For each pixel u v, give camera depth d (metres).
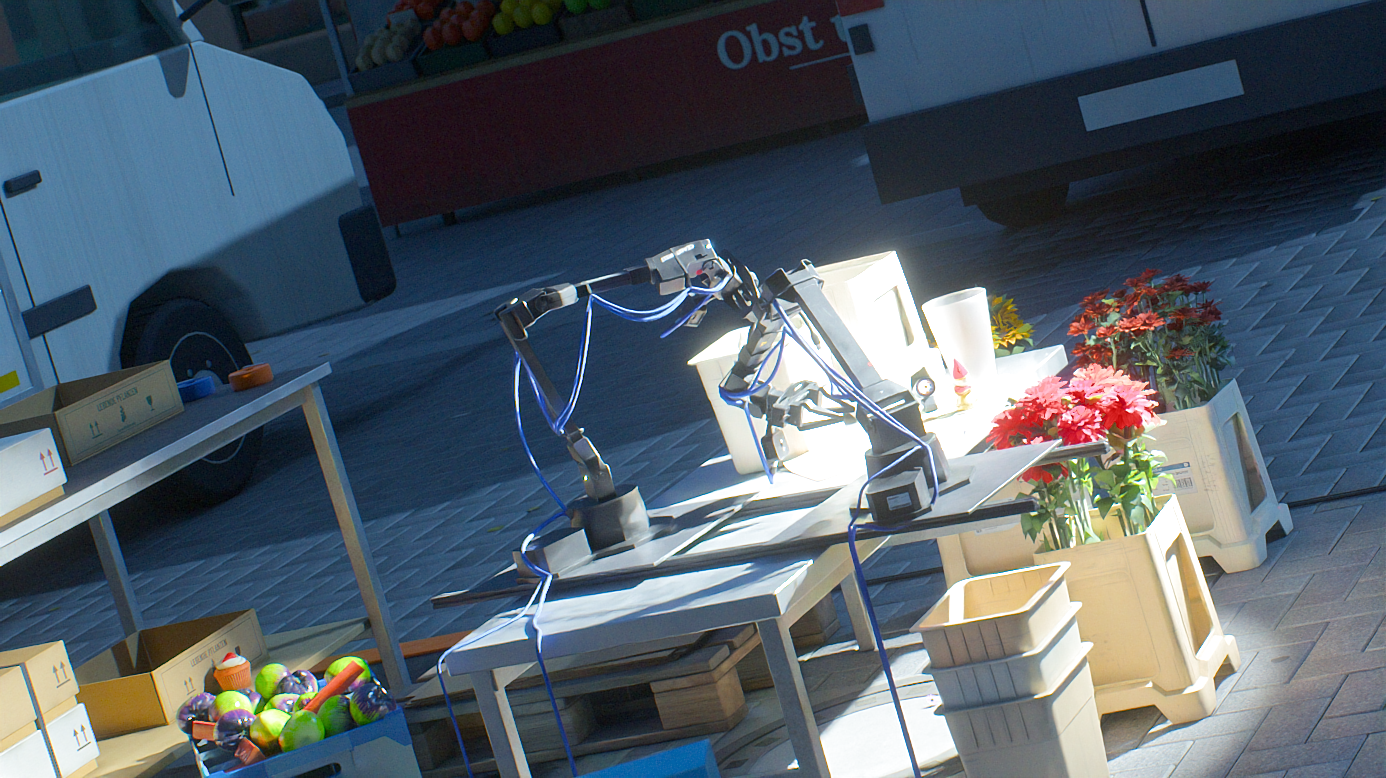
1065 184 12.141
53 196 10.261
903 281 6.591
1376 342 8.405
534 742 6.652
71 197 10.342
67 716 6.600
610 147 17.100
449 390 11.893
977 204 11.837
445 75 17.353
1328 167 11.401
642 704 6.846
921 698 6.373
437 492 9.956
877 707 6.395
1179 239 10.797
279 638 7.404
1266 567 6.613
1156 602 5.763
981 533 6.824
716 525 5.822
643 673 6.541
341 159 11.802
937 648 5.378
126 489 6.629
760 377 6.120
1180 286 6.649
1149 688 5.776
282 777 6.174
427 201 17.496
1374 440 7.403
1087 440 5.737
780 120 16.777
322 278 11.540
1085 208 12.010
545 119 17.178
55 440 6.784
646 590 5.474
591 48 17.007
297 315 11.353
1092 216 11.778
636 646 6.663
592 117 17.093
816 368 6.225
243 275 11.108
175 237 10.800
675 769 3.795
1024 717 5.358
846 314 6.388
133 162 10.672
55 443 6.786
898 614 7.042
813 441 6.151
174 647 7.297
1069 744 5.408
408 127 17.432
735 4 16.715
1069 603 5.525
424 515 9.641
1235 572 6.640
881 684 6.543
